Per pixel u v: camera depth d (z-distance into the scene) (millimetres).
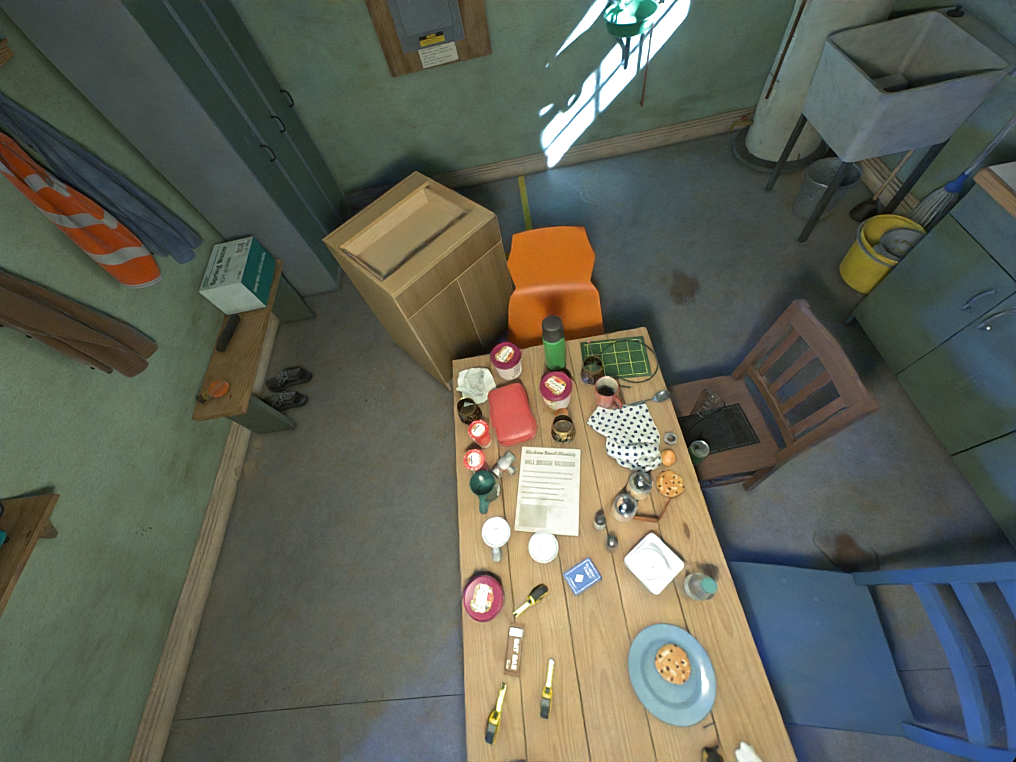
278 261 2592
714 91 2941
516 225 3058
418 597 1914
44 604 1490
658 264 2651
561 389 1367
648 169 3119
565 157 3246
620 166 3192
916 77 2170
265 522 2227
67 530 1583
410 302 1759
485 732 1047
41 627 1474
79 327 1552
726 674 1025
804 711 1183
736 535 1821
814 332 1273
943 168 2231
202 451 2202
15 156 1480
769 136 2769
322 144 3039
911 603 1615
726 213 2768
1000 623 1548
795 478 1895
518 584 1201
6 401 1470
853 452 1910
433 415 2381
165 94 1888
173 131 2022
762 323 2316
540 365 1557
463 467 1408
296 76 2665
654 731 996
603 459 1341
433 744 1642
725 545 1809
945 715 1455
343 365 2677
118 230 1754
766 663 1245
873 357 2114
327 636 1898
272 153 2380
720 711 994
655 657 1054
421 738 1657
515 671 1086
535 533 1224
